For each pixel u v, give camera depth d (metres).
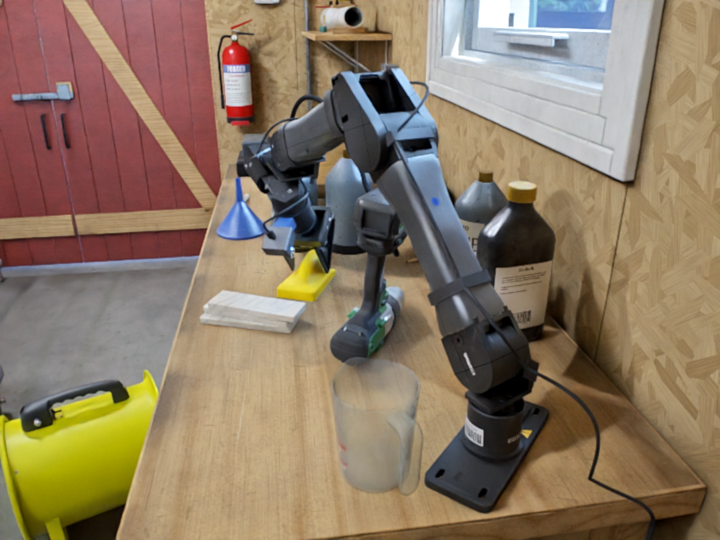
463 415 0.691
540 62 1.014
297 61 3.000
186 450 0.636
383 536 0.536
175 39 2.991
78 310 2.866
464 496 0.558
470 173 1.283
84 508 1.436
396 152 0.610
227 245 1.219
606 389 0.736
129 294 3.034
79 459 1.414
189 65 3.052
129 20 2.923
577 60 0.919
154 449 0.637
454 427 0.671
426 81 1.540
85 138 3.125
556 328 0.884
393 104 0.678
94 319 2.779
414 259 1.125
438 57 1.443
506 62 1.163
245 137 1.783
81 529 1.611
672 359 0.629
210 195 3.330
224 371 0.781
